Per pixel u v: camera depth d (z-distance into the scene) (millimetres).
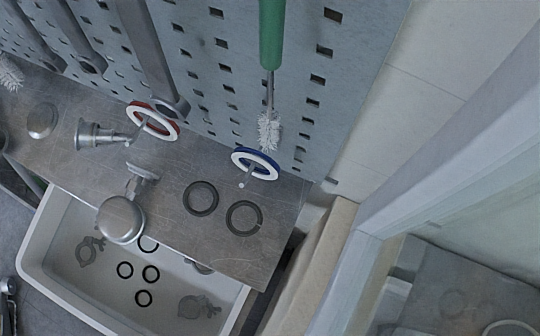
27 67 643
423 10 200
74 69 529
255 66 311
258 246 544
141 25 240
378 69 242
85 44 310
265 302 1444
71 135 599
